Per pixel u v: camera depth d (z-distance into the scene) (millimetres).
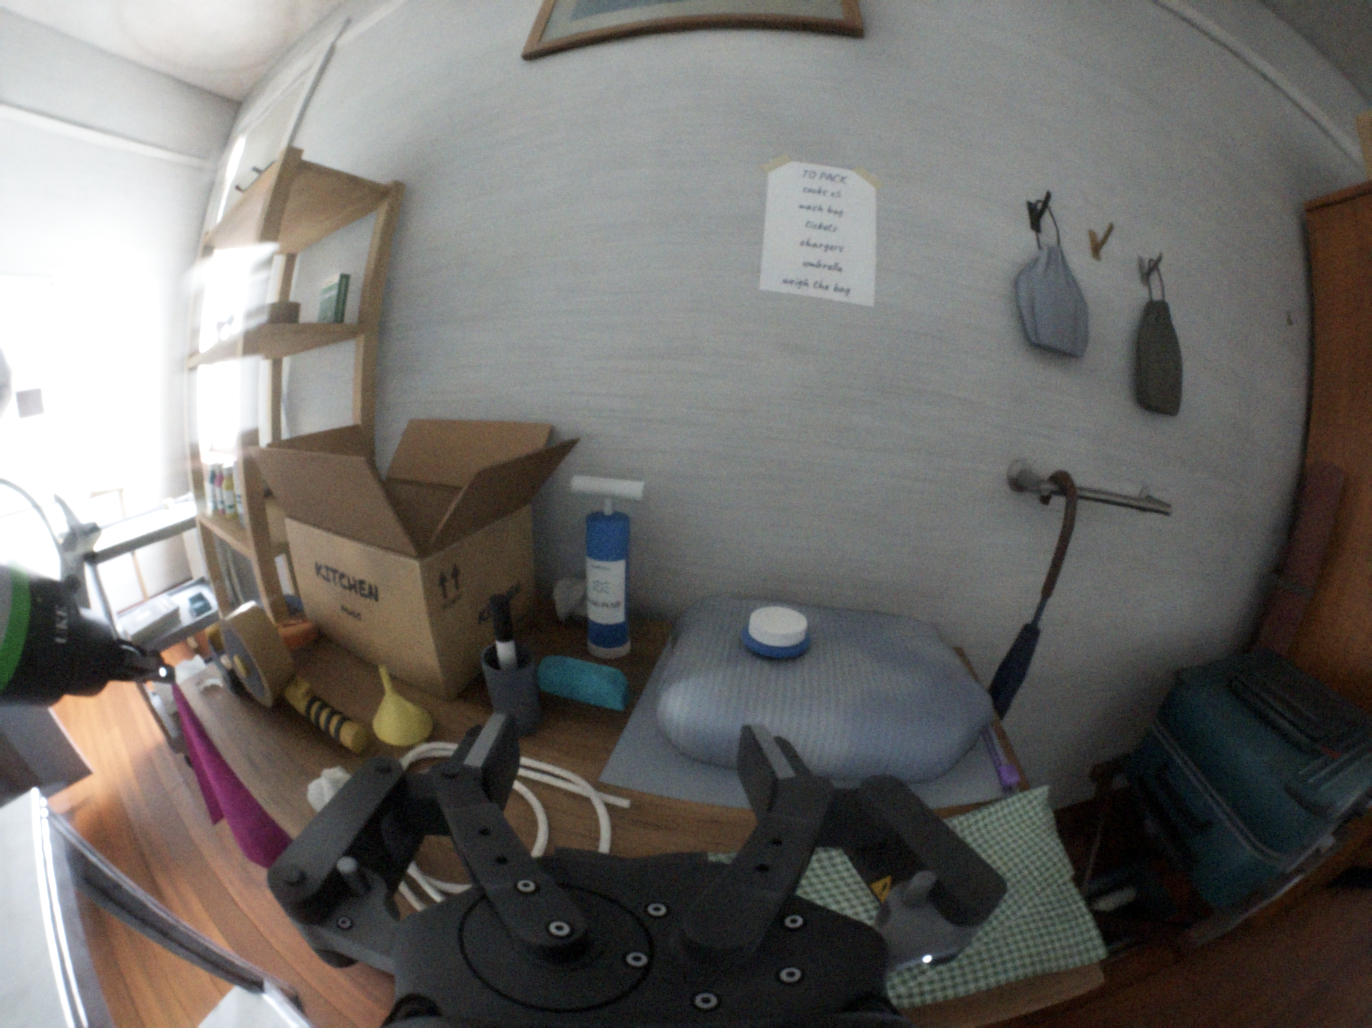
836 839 87
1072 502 420
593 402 627
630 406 619
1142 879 309
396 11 462
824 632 454
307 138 610
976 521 562
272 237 331
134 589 721
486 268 612
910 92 419
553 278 598
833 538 607
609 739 399
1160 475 459
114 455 614
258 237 306
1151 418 447
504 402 653
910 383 543
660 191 542
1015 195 431
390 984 264
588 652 551
